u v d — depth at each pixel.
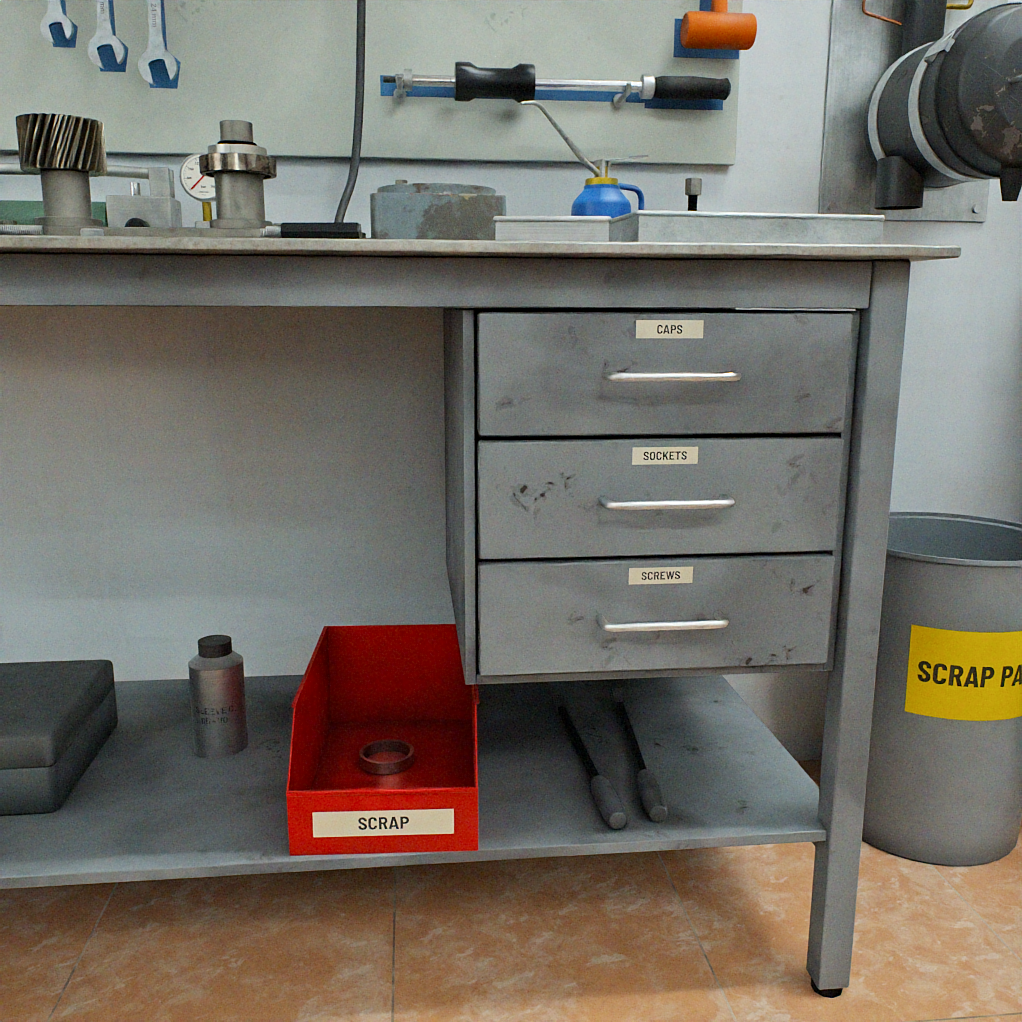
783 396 1.011
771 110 1.539
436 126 1.468
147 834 1.117
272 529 1.589
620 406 0.995
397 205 1.053
